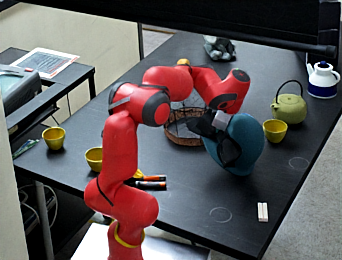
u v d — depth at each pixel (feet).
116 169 5.975
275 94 9.578
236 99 7.074
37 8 12.257
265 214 6.983
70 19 13.236
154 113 5.857
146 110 5.879
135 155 6.023
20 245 4.085
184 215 7.155
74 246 10.862
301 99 8.744
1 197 3.855
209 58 10.963
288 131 8.591
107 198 6.108
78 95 13.884
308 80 9.905
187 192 7.539
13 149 10.942
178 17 4.365
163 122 5.959
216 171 7.881
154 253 7.000
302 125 8.702
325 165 12.406
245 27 4.079
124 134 5.903
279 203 7.208
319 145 8.218
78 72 10.175
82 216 10.754
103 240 7.267
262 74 10.229
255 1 3.980
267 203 7.226
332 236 10.554
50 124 13.147
